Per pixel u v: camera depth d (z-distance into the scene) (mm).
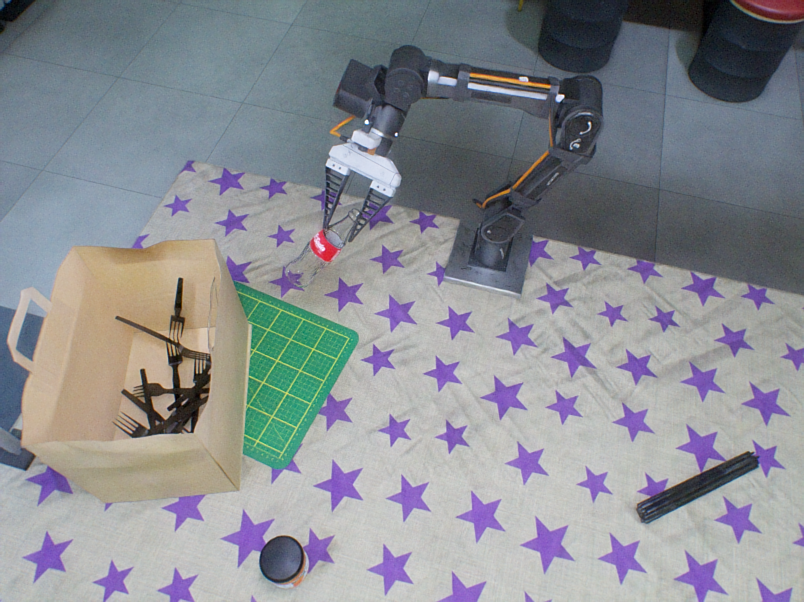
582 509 1011
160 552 961
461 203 2375
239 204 1350
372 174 996
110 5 3022
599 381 1137
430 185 2423
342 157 1001
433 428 1081
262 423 1076
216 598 928
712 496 1027
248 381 1119
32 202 2331
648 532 993
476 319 1204
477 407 1104
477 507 1009
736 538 991
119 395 1083
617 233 2312
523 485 1030
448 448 1062
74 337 928
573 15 2604
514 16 3047
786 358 1172
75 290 948
